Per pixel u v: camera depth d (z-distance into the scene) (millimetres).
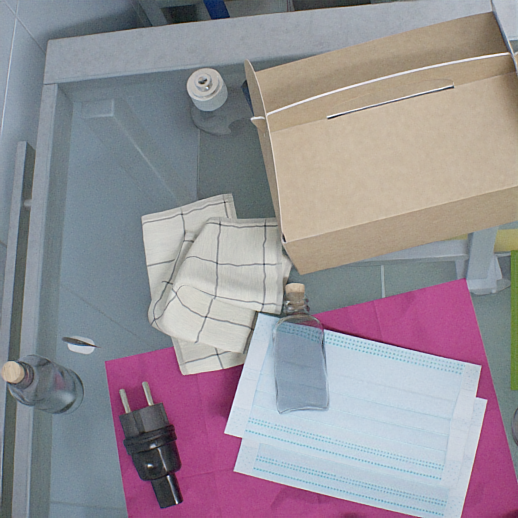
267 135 611
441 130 619
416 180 624
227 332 690
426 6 777
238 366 695
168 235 743
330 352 668
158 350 712
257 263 709
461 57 637
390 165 625
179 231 742
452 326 673
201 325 694
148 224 748
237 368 695
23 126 945
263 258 710
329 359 666
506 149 616
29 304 750
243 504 656
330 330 691
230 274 703
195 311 700
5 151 897
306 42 787
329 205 631
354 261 706
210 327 693
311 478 653
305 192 632
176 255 735
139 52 817
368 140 624
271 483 658
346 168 628
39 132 809
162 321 687
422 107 619
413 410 644
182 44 811
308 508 646
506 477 625
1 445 725
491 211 658
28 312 748
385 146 624
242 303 688
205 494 664
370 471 646
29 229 776
